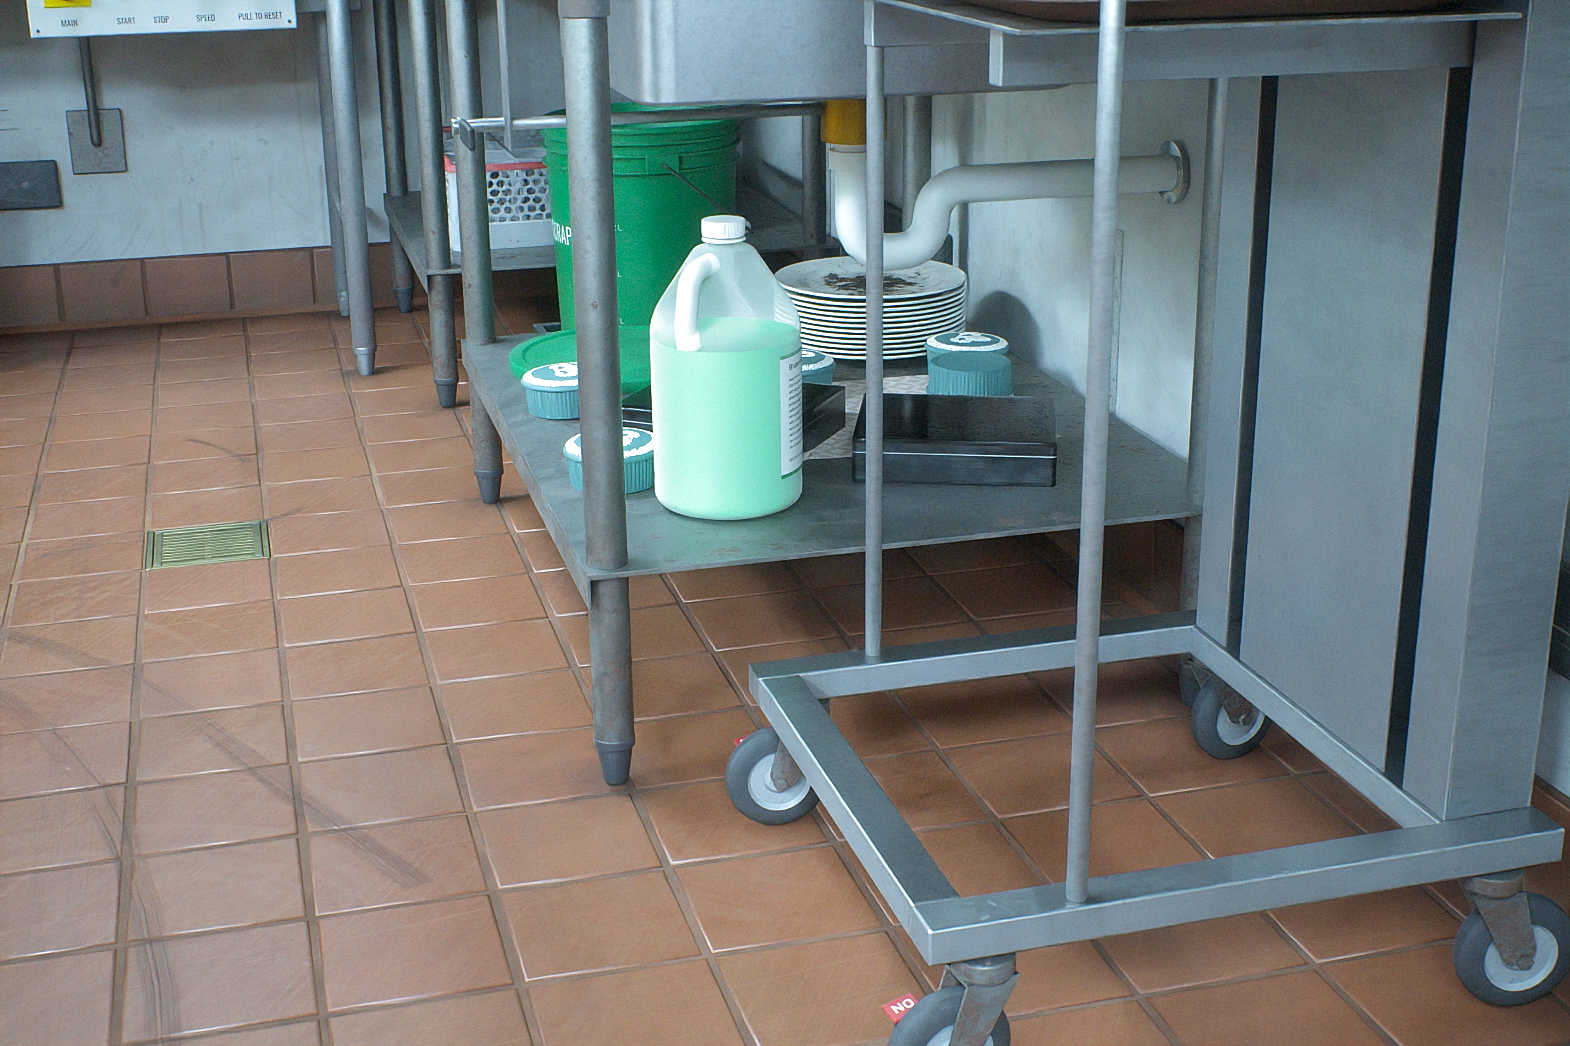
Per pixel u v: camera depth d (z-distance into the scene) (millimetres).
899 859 1530
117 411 3348
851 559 2631
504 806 1977
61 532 2765
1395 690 1772
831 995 1650
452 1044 1587
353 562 2638
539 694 2231
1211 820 1932
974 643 1933
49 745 2115
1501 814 1588
